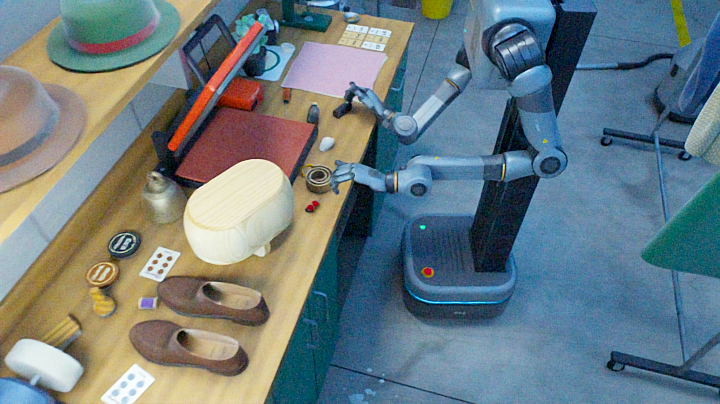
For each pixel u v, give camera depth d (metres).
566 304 2.377
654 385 2.137
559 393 2.109
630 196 2.814
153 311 1.312
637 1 4.181
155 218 1.478
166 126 1.731
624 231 2.657
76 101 1.005
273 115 1.812
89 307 1.316
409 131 1.699
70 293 1.341
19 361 1.042
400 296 2.389
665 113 2.815
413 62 3.589
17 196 0.857
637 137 2.959
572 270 2.498
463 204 2.758
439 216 2.375
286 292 1.354
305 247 1.448
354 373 2.149
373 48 2.087
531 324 2.308
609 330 2.295
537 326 2.302
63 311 1.307
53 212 1.346
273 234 1.336
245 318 1.267
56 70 1.082
